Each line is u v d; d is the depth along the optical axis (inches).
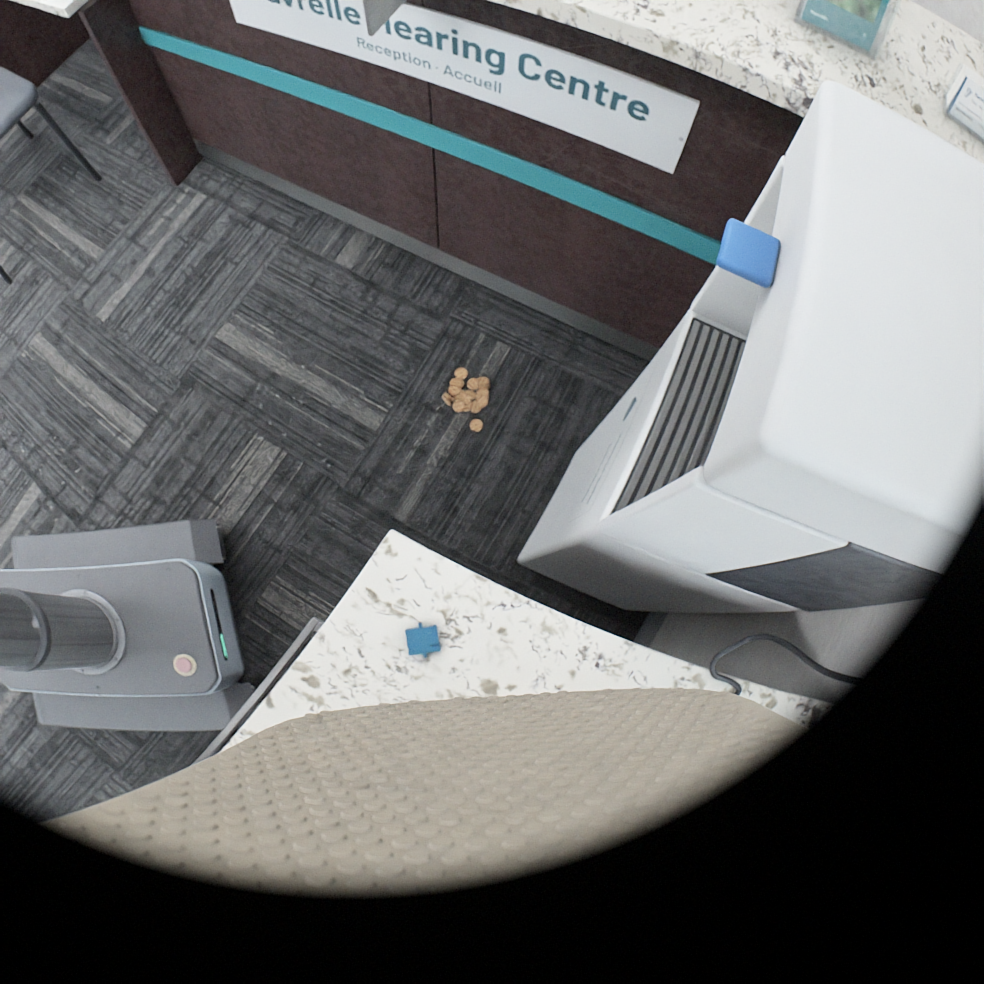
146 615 38.26
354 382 58.13
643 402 26.90
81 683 34.49
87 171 79.98
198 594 39.23
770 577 14.90
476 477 50.96
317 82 50.66
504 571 45.37
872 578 10.55
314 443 55.00
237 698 37.39
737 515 12.24
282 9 45.21
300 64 50.01
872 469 8.08
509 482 50.17
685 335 25.34
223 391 59.24
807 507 9.80
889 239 10.81
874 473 8.03
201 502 52.59
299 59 49.54
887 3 17.44
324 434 55.41
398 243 65.95
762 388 10.65
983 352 8.43
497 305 60.70
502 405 54.59
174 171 74.22
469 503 49.63
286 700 16.24
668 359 25.59
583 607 42.00
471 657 16.54
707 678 14.02
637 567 23.32
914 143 12.17
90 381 61.46
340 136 55.15
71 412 59.46
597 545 23.32
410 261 65.14
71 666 31.68
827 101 13.62
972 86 15.31
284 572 47.86
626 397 34.73
